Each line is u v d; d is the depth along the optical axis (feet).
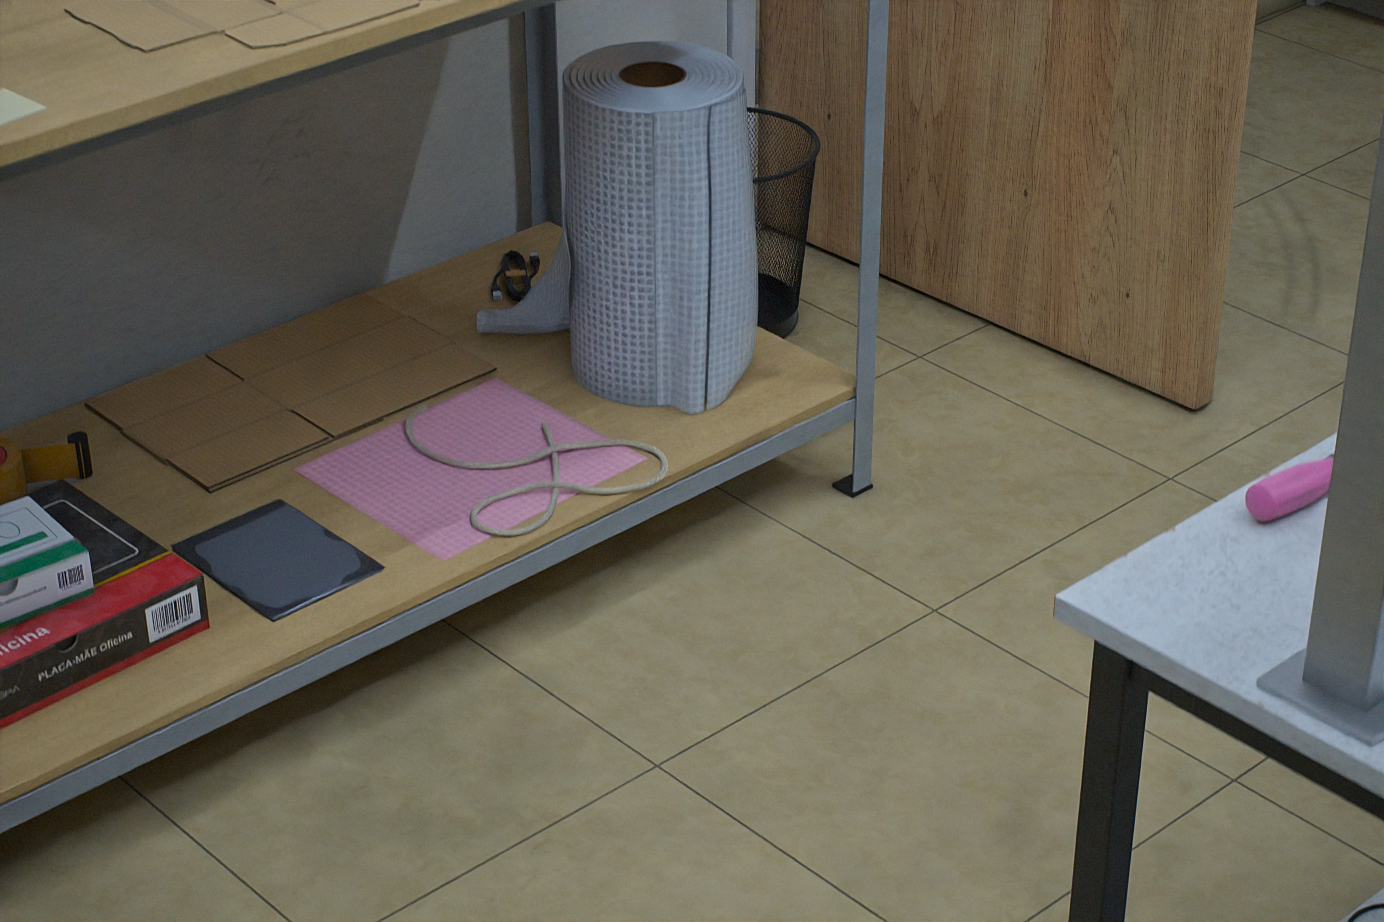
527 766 9.547
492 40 11.701
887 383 11.970
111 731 8.866
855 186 12.751
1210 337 11.554
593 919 8.829
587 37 12.090
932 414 11.727
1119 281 11.738
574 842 9.176
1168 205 11.370
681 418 10.658
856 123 12.584
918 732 9.715
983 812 9.311
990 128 11.962
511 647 10.190
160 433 10.520
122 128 7.896
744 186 10.421
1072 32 11.401
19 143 7.544
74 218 10.545
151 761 9.579
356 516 10.027
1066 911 8.856
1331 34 15.565
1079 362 12.134
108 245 10.709
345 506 10.089
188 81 7.889
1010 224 12.094
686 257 10.347
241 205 11.096
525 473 10.294
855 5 12.296
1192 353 11.583
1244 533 6.020
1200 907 8.872
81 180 10.498
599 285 10.529
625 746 9.647
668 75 10.495
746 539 10.848
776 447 10.658
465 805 9.354
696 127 10.140
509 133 11.988
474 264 11.851
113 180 10.603
